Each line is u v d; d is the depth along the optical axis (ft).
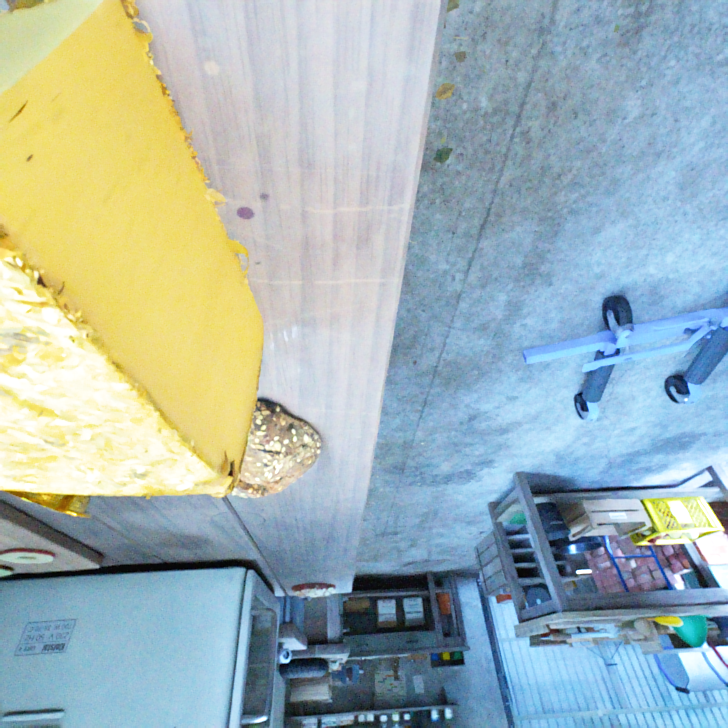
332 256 0.611
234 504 1.434
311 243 0.590
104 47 0.316
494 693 14.940
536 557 10.666
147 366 0.321
